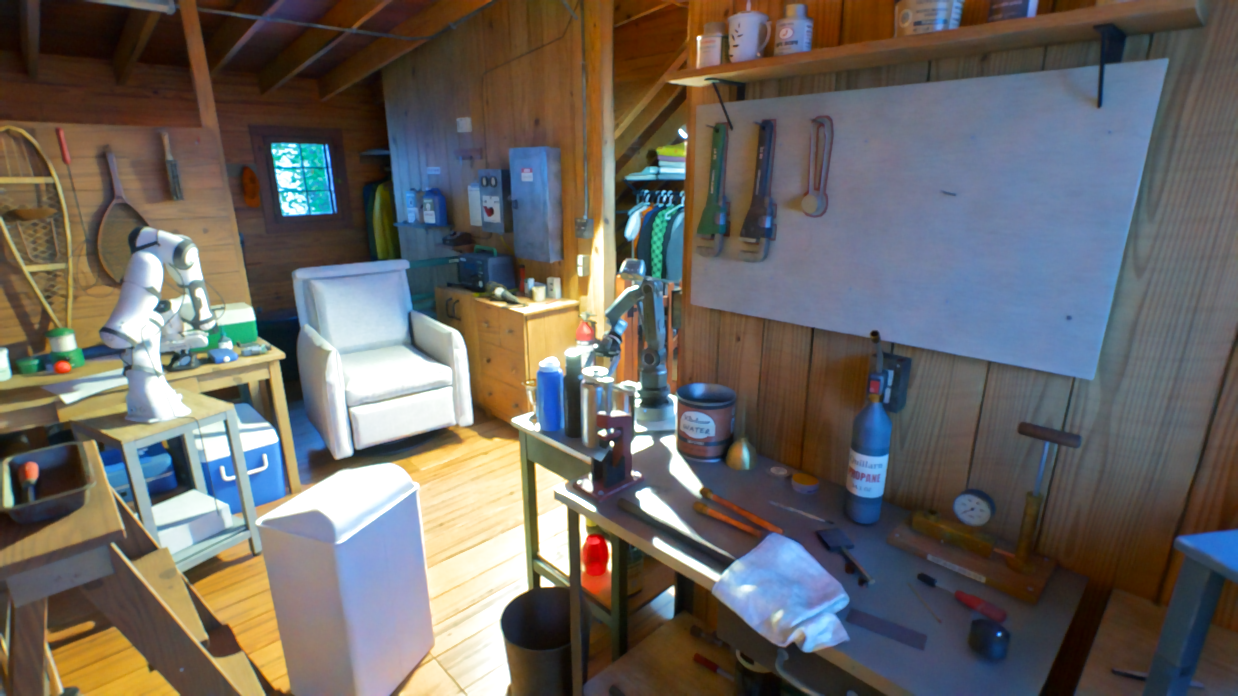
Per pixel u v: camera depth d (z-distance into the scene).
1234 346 0.924
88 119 4.298
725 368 1.635
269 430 2.976
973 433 1.216
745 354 1.578
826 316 1.356
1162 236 0.954
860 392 1.371
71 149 2.675
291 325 4.630
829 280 1.333
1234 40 0.857
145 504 2.198
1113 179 0.956
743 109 1.399
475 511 2.947
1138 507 1.047
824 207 1.307
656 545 1.222
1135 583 1.073
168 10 2.995
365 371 3.372
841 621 1.013
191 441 2.659
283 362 4.656
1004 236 1.079
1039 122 1.009
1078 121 0.973
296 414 4.142
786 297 1.419
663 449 1.643
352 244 5.745
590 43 3.220
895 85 1.157
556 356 3.691
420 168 4.810
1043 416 1.121
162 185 2.922
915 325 1.221
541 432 1.948
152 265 2.185
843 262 1.302
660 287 1.930
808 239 1.349
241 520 2.606
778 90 1.366
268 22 3.850
